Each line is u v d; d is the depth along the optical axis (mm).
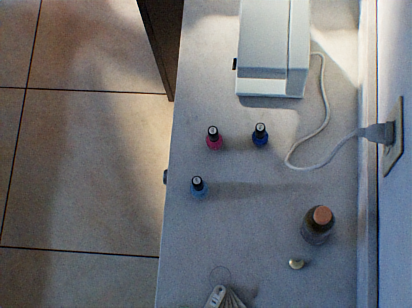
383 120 1007
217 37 1236
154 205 2002
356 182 1126
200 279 1098
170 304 1089
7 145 2105
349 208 1113
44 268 1970
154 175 2032
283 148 1156
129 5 2228
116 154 2064
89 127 2101
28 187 2055
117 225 1992
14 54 2207
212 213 1131
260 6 1107
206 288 1092
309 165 1143
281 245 1104
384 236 952
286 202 1126
